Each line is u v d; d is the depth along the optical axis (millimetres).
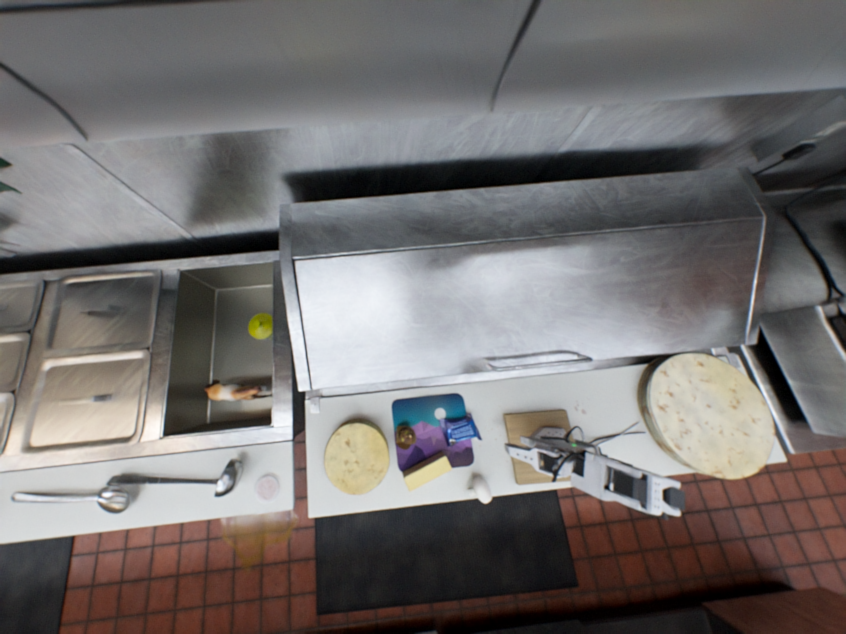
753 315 549
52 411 593
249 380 768
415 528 1268
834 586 1222
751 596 1115
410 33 122
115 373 616
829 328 515
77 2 106
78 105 140
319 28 117
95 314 654
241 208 577
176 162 447
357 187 549
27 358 625
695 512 1300
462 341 530
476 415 551
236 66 129
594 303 530
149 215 569
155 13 106
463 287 512
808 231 691
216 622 1178
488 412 553
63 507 542
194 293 737
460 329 526
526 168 545
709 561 1245
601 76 152
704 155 560
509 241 503
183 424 648
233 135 410
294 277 494
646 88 160
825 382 524
